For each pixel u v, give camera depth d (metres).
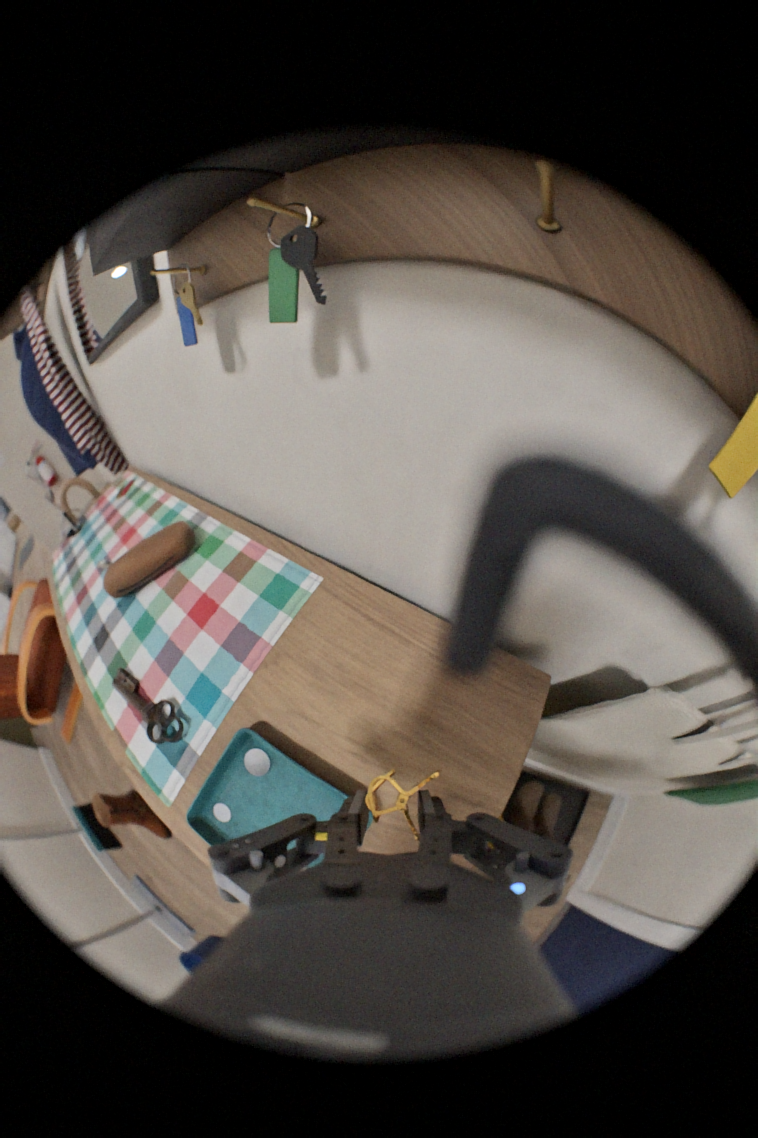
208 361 0.155
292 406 0.172
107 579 0.228
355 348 0.115
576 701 0.291
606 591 0.152
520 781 0.789
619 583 0.140
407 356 0.109
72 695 0.773
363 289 0.081
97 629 0.234
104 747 0.716
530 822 0.619
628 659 0.181
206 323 0.118
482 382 0.103
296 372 0.144
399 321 0.092
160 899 0.360
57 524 1.092
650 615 0.136
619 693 0.223
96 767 0.647
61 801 0.391
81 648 0.217
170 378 0.188
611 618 0.165
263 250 0.055
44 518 0.940
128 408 0.283
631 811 0.530
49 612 0.608
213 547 0.300
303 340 0.120
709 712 0.086
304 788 0.178
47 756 0.514
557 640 0.226
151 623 0.245
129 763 0.164
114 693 0.198
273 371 0.149
